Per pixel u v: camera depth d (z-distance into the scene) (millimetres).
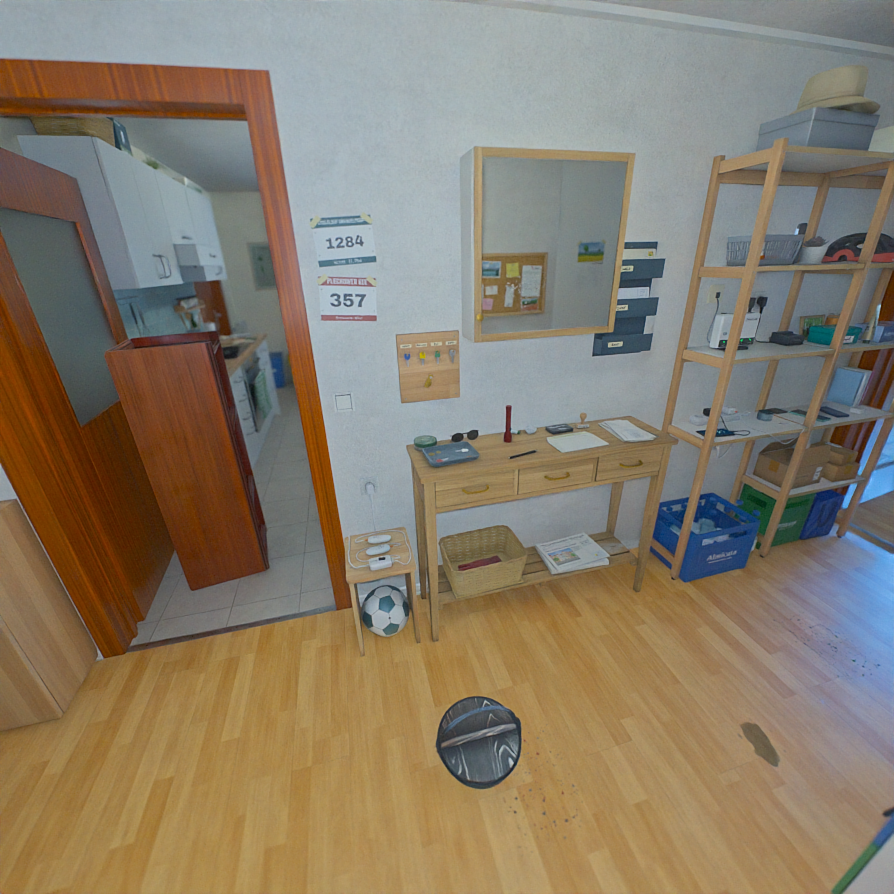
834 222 1848
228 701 1563
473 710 1273
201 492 1943
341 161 1292
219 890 1074
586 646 1745
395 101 1267
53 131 1928
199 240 3308
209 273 3470
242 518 2072
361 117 1261
